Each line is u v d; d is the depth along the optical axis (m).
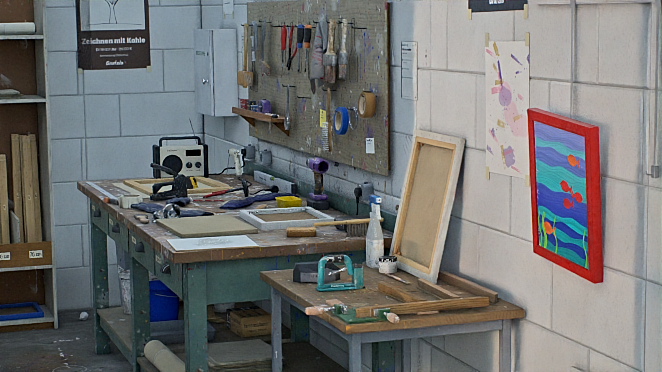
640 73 3.492
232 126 7.351
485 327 4.157
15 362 6.707
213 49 7.132
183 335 6.066
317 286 4.458
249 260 4.904
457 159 4.517
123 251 7.118
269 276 4.712
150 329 6.276
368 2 5.213
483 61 4.363
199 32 7.316
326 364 5.688
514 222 4.216
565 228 3.841
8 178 7.604
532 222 4.022
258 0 6.750
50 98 7.651
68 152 7.721
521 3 4.090
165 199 6.078
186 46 7.875
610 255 3.682
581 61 3.773
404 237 4.849
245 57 6.739
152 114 7.857
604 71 3.660
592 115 3.733
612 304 3.686
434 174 4.700
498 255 4.336
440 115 4.709
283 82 6.310
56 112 7.671
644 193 3.505
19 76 7.557
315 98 5.880
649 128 3.474
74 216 7.776
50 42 7.613
